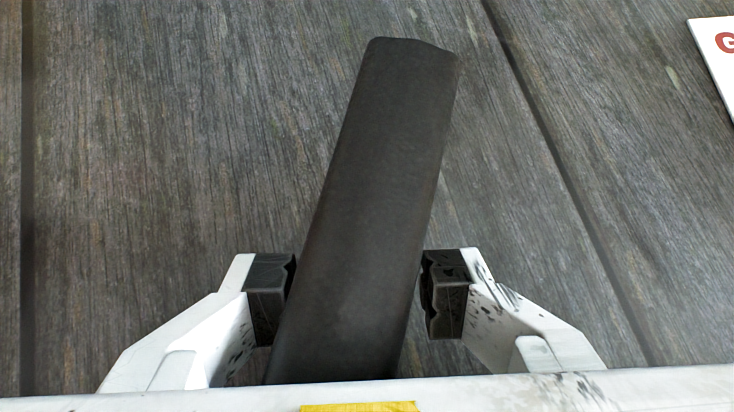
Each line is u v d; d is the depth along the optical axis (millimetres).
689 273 178
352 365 76
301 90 201
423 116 95
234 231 176
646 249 181
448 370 161
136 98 196
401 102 95
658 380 55
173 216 177
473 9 223
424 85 97
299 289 82
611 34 221
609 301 172
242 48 208
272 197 182
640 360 165
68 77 198
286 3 219
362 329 78
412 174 90
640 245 181
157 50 205
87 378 154
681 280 177
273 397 52
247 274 90
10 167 181
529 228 182
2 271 166
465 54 212
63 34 206
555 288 173
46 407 50
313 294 81
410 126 93
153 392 53
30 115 190
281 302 86
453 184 187
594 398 52
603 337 167
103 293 165
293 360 76
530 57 213
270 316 88
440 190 186
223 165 186
